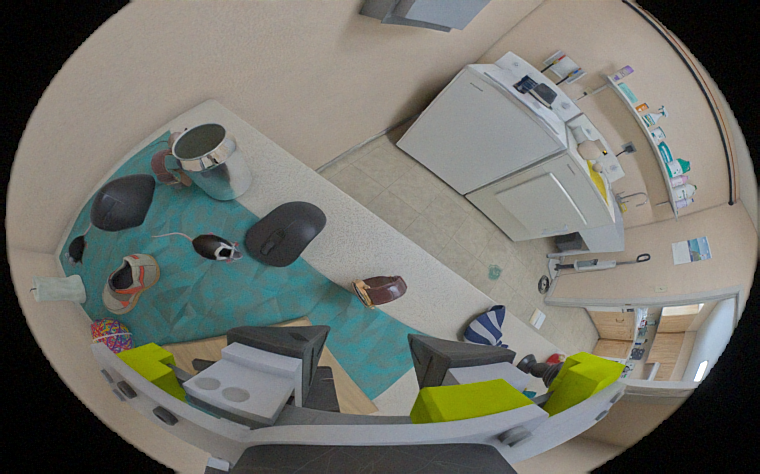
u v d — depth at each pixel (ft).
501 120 2.720
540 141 2.584
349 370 0.694
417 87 3.232
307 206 0.775
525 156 3.024
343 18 0.746
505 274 4.953
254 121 1.403
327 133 2.750
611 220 2.598
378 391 0.686
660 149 1.584
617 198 3.701
